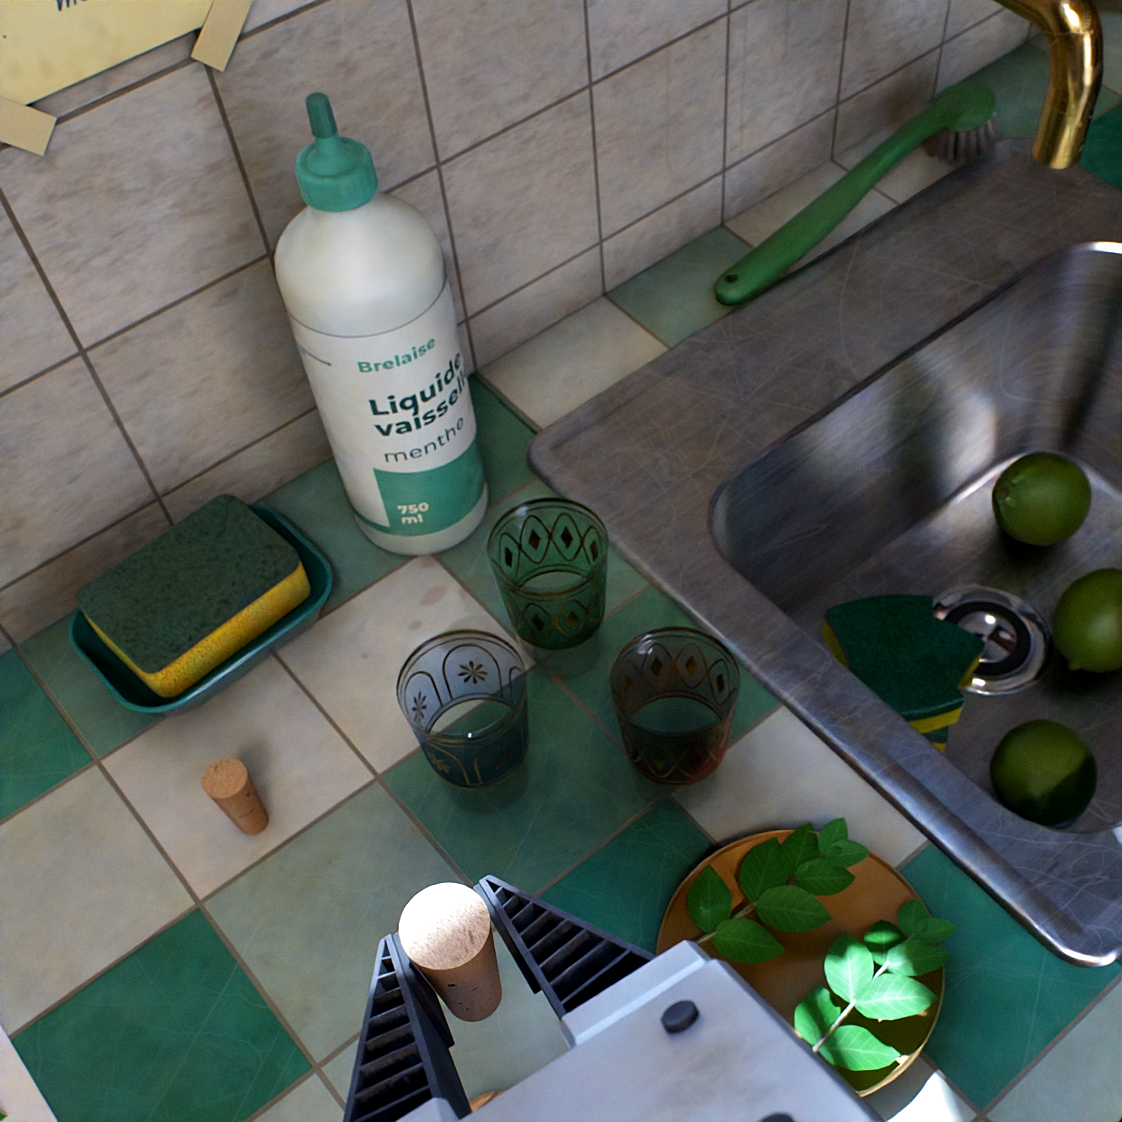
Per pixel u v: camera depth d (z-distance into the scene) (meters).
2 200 0.517
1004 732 0.828
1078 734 0.769
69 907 0.593
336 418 0.613
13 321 0.554
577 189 0.728
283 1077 0.550
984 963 0.569
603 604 0.620
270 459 0.705
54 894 0.597
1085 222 0.827
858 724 0.633
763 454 0.731
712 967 0.208
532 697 0.648
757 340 0.776
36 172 0.519
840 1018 0.536
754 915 0.582
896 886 0.576
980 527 0.917
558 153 0.701
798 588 0.858
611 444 0.734
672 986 0.209
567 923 0.268
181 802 0.621
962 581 0.892
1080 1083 0.541
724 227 0.835
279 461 0.711
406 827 0.611
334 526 0.710
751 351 0.771
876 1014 0.531
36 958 0.580
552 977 0.255
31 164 0.516
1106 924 0.574
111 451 0.631
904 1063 0.533
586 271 0.778
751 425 0.740
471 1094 0.544
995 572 0.895
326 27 0.562
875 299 0.793
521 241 0.725
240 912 0.590
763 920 0.565
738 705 0.643
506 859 0.601
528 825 0.610
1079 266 0.828
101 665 0.643
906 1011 0.530
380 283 0.549
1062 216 0.830
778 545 0.804
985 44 0.903
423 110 0.624
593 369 0.770
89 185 0.537
